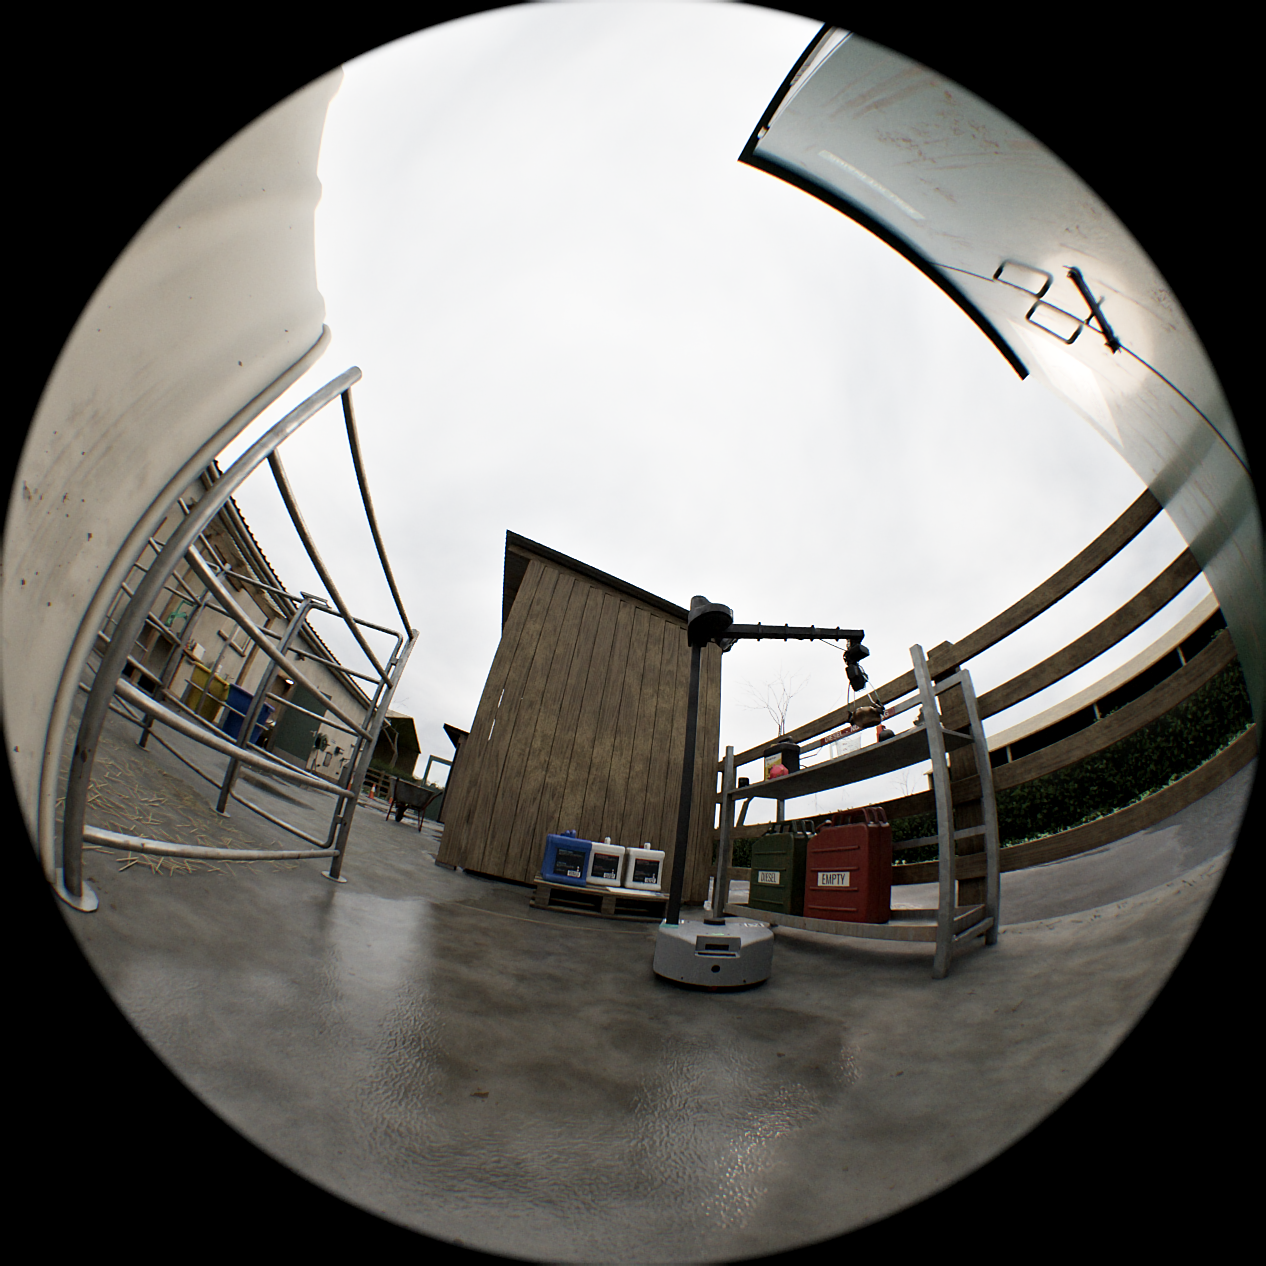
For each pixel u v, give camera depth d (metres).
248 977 0.175
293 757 6.068
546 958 0.823
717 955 0.734
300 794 2.598
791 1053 0.333
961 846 0.923
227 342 0.215
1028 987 0.217
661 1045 0.399
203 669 0.971
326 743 8.160
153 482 0.189
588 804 2.540
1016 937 0.492
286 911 0.450
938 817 0.737
